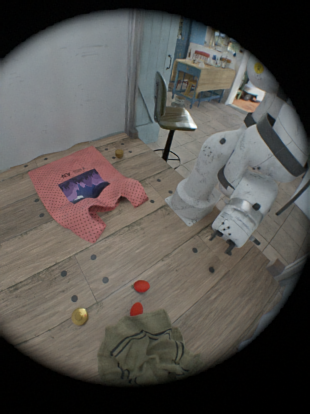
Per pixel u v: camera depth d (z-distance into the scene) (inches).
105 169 26.45
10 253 17.35
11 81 18.18
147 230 20.30
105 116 29.92
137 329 13.84
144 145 31.53
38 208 21.35
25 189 23.21
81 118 27.63
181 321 14.42
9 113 20.42
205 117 111.99
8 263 16.65
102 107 28.27
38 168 25.76
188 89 124.14
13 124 21.70
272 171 10.11
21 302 14.45
